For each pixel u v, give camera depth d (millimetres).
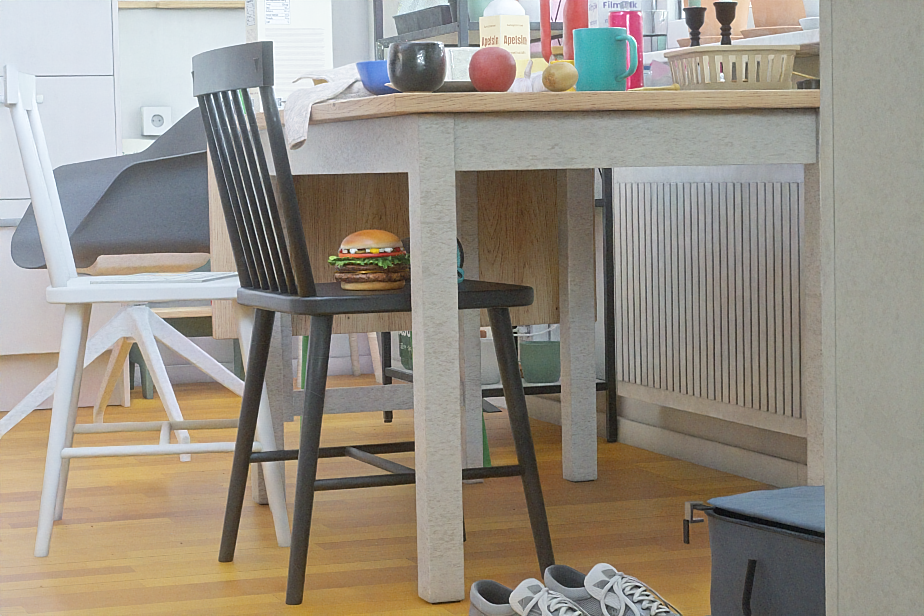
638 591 2760
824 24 1242
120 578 3423
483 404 5699
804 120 3322
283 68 4114
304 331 4266
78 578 3430
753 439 4358
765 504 2456
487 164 3159
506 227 4391
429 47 3099
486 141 3156
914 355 1185
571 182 4315
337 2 6731
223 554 3542
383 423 5462
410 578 3372
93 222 4801
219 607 3176
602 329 5079
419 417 3164
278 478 3683
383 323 4317
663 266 4496
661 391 4543
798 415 3958
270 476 3681
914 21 1170
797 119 3318
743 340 4165
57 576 3451
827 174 1246
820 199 3328
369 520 3944
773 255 4030
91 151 5906
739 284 4164
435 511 3152
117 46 5913
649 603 2750
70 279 3910
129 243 4856
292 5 4116
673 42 4799
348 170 3497
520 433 3319
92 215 4788
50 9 5848
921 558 1188
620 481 4361
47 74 5855
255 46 3136
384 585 3319
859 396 1231
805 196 3372
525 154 3177
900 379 1197
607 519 3894
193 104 6602
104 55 5902
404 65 3097
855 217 1226
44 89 5855
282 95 4116
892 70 1189
